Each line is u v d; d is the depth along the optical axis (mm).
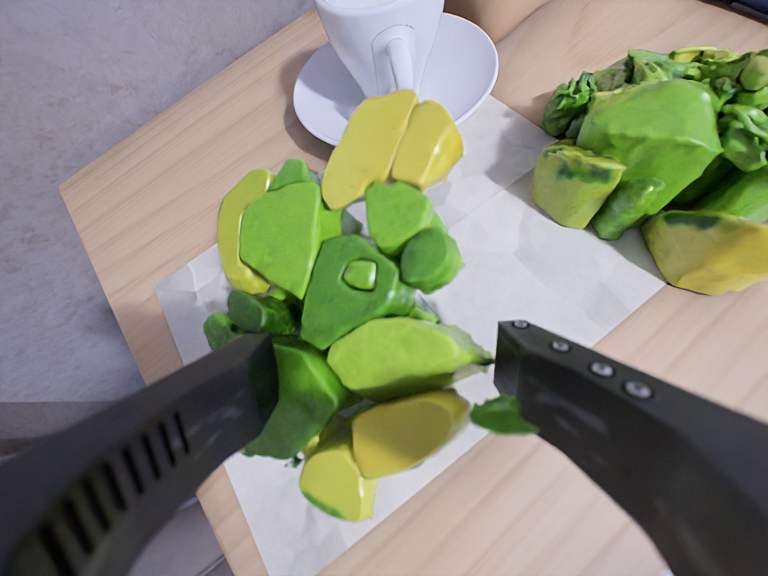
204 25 214
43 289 261
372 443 85
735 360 109
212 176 188
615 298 123
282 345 101
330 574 105
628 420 55
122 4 181
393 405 82
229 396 75
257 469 121
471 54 167
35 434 312
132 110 219
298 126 192
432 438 78
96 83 197
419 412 79
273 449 100
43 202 221
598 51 175
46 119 193
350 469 88
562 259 132
